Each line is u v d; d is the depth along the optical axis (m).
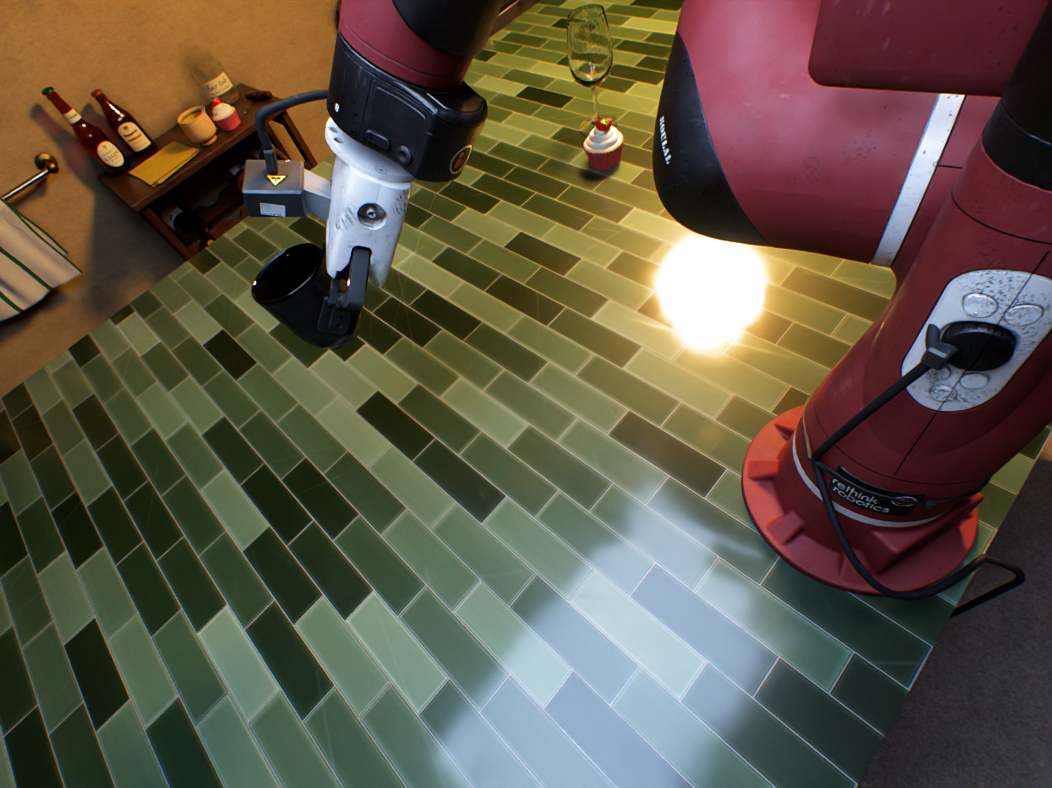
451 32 0.310
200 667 0.610
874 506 0.433
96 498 0.789
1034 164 0.228
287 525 0.688
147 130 1.599
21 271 1.485
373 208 0.395
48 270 1.524
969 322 0.290
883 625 0.486
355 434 0.745
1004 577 1.253
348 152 0.376
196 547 0.702
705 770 0.458
